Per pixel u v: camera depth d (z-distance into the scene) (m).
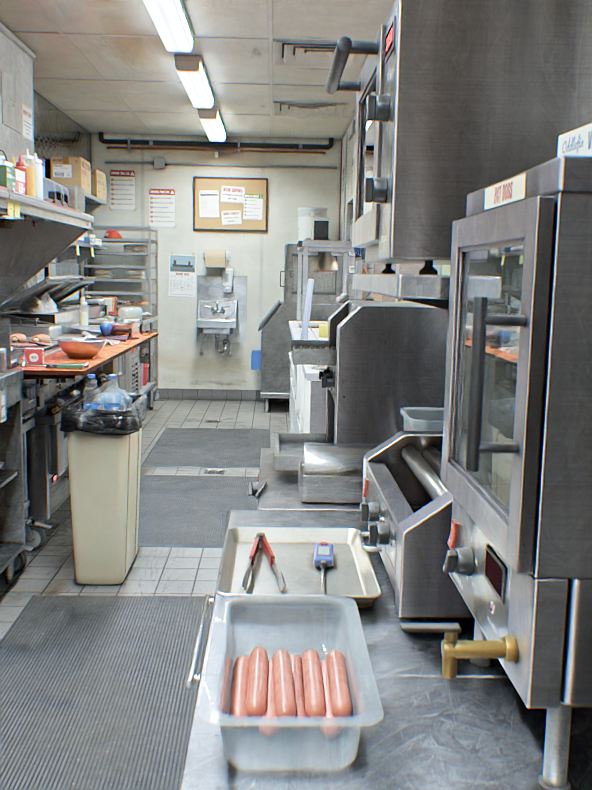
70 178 7.008
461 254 0.996
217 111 7.135
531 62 1.112
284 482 1.980
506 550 0.770
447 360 1.042
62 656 2.980
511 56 1.110
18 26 4.892
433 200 1.133
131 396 4.006
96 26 4.852
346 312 2.269
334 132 8.302
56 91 6.649
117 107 7.248
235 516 1.696
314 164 8.736
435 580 1.165
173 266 8.841
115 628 3.223
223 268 8.860
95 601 3.478
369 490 1.541
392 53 1.146
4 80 4.937
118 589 3.627
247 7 4.450
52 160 6.987
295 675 0.978
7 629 3.202
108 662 2.942
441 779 0.822
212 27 4.827
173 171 8.711
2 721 2.544
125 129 8.380
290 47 5.261
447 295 1.071
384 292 1.196
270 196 8.770
